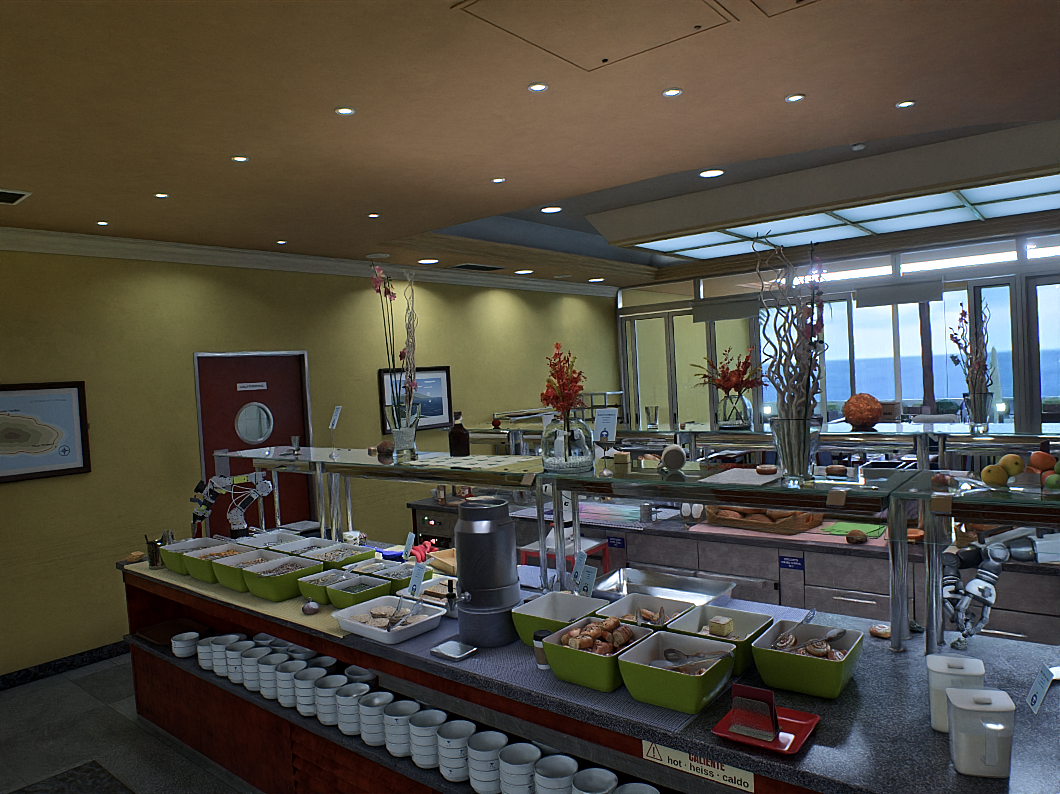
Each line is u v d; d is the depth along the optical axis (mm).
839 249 7841
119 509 4989
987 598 2146
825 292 8223
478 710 2231
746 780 1683
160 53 2285
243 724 3186
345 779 2710
